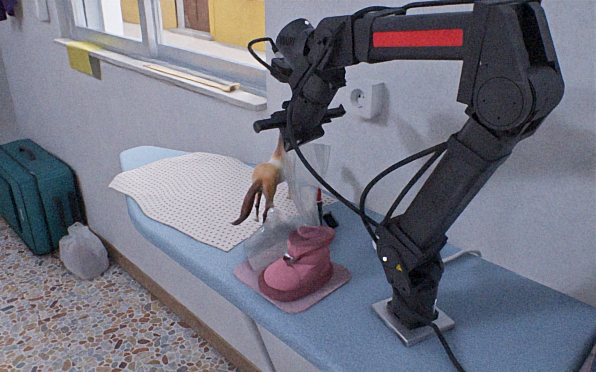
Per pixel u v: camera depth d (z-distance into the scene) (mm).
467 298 760
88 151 2207
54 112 2380
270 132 1256
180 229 931
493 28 464
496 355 653
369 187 605
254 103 1220
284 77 724
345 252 870
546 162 786
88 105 2050
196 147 1537
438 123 903
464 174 550
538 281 855
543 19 500
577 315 727
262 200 1045
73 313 2016
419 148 948
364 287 781
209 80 1431
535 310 736
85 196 2417
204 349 1848
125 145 1907
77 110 2156
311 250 742
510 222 860
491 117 490
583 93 718
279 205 1025
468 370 629
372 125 1013
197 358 1806
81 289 2159
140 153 1277
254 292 765
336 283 782
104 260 2261
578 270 799
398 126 968
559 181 780
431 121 912
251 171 1180
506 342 675
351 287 780
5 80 2784
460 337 683
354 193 1107
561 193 783
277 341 1535
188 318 1944
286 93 1170
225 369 1761
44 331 1917
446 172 568
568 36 709
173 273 1944
